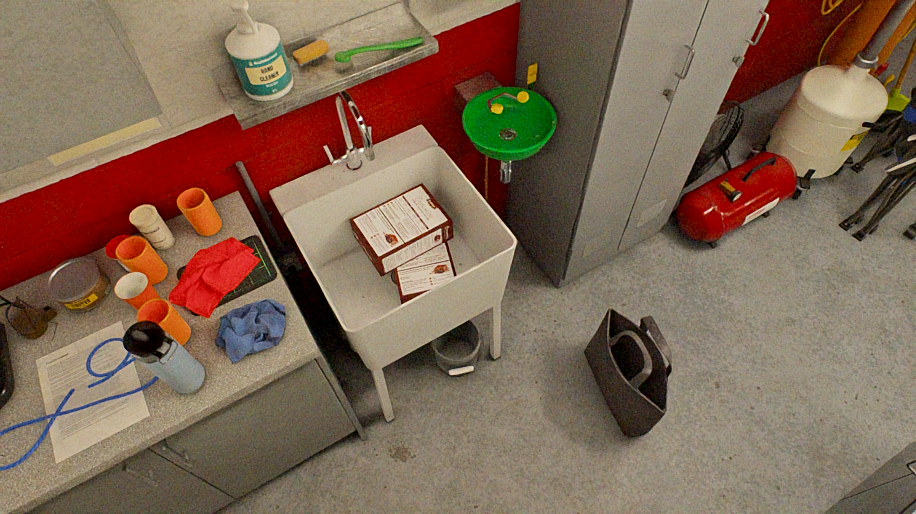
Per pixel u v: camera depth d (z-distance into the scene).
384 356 1.766
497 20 1.815
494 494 2.102
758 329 2.440
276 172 1.786
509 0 1.782
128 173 1.522
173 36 1.330
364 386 2.346
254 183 1.771
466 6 1.711
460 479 2.134
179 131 1.511
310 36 1.506
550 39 1.756
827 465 2.129
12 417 1.375
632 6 1.410
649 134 1.933
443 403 2.297
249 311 1.474
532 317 2.500
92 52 0.981
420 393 2.323
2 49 0.911
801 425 2.212
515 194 2.508
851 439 2.178
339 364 2.403
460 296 1.726
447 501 2.093
